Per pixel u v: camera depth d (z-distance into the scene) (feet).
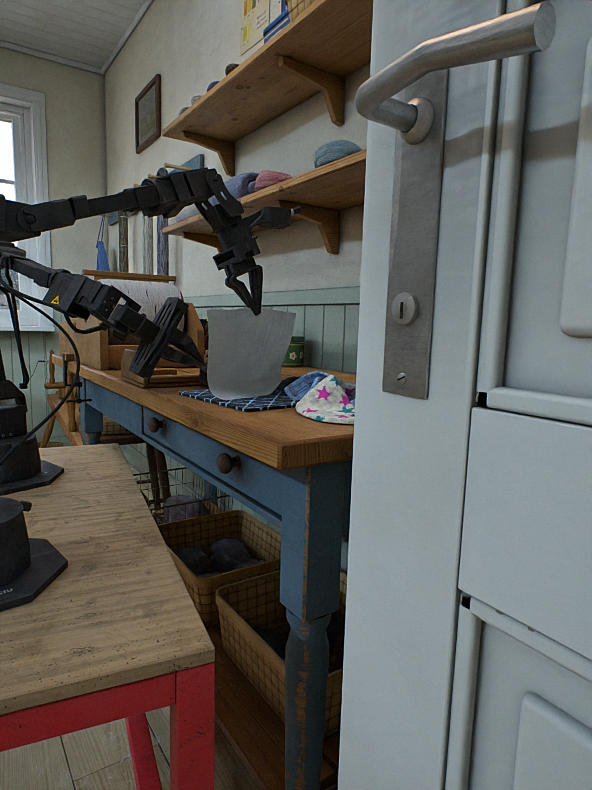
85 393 5.635
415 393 1.156
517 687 1.042
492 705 1.094
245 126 5.567
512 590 0.992
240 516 5.193
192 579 3.856
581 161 0.858
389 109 1.032
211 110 5.167
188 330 4.682
